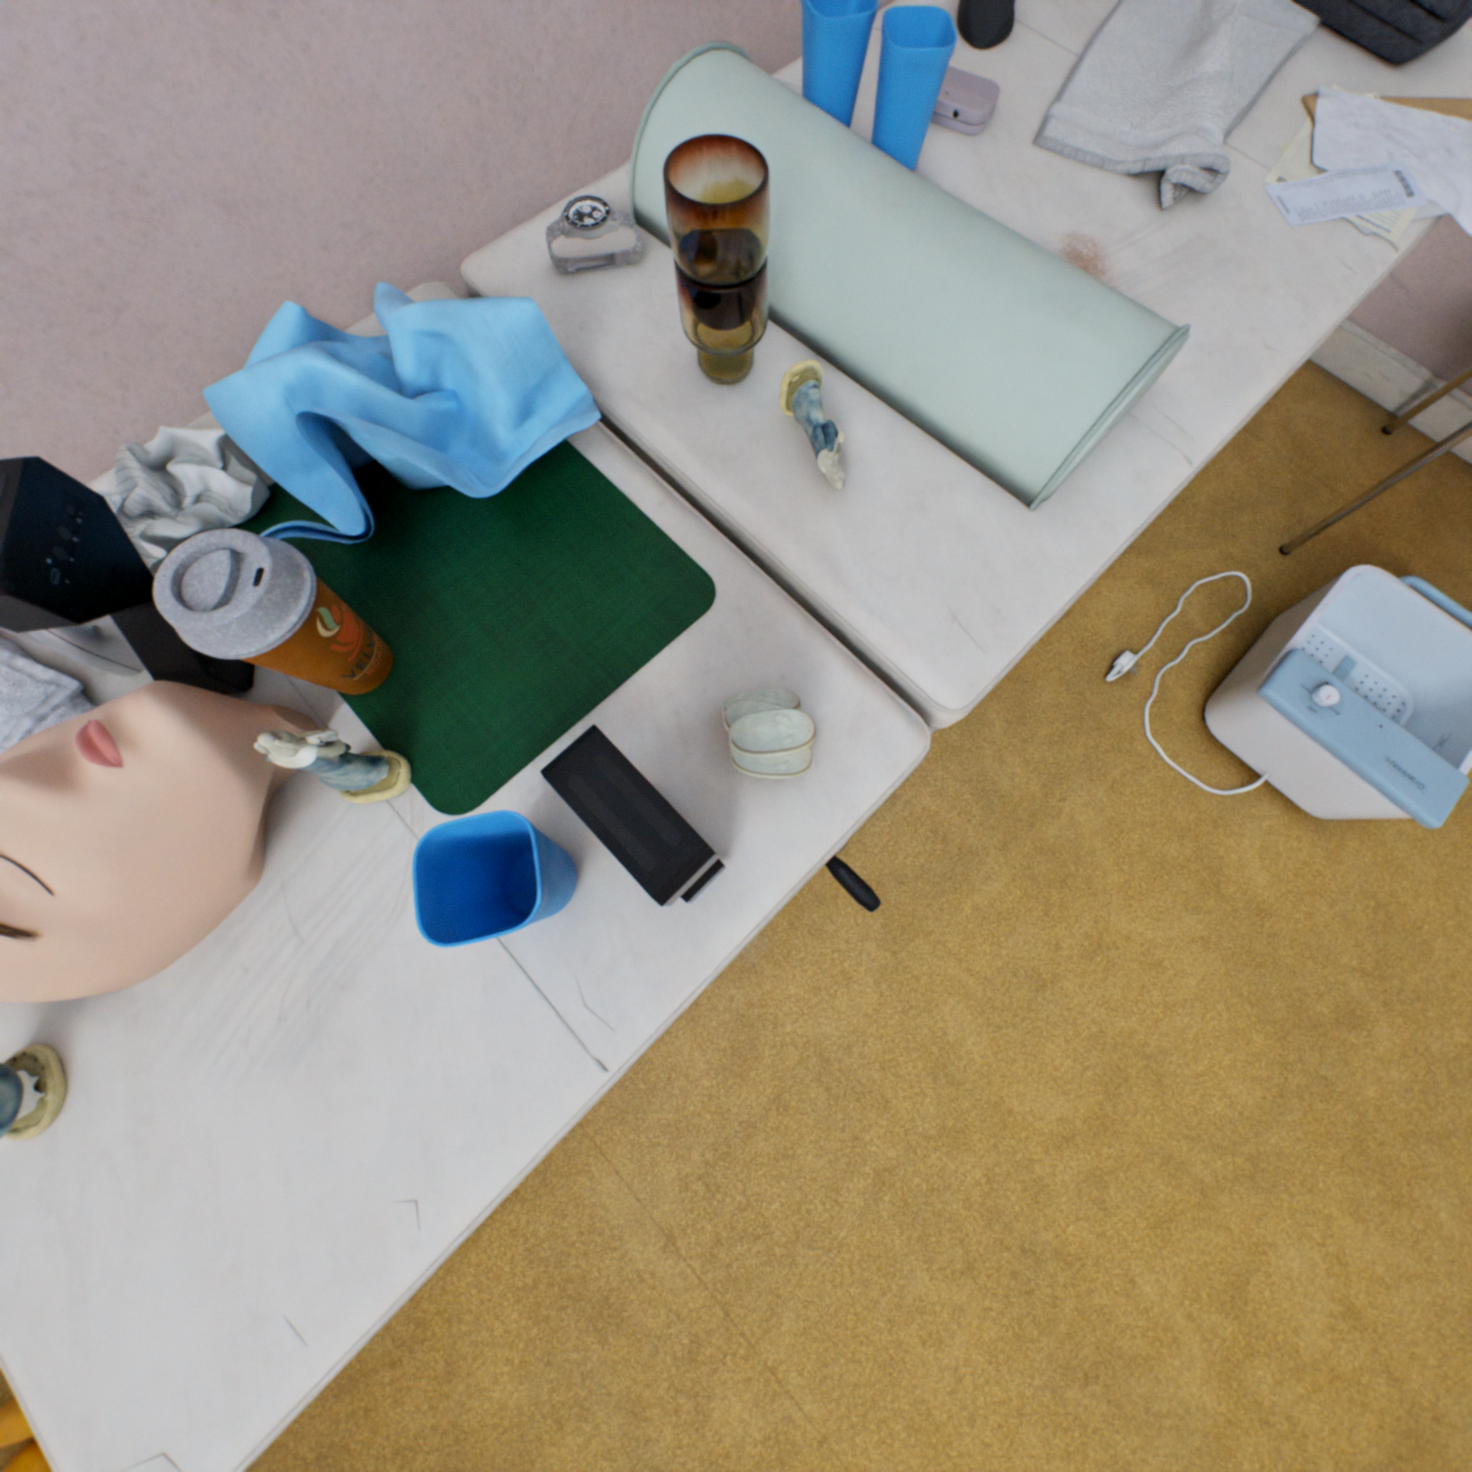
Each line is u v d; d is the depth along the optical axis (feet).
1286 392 4.443
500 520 1.524
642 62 2.215
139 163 1.539
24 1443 2.549
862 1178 2.908
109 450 1.901
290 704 1.372
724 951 1.254
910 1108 3.001
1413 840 3.468
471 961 1.220
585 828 1.305
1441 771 2.935
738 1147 2.934
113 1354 1.023
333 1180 1.104
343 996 1.195
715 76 1.633
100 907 1.023
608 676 1.406
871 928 3.251
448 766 1.333
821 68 1.763
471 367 1.429
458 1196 1.103
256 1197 1.094
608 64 2.141
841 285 1.565
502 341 1.398
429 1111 1.140
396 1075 1.157
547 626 1.440
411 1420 2.602
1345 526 4.102
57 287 1.587
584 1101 1.172
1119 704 3.674
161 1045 1.162
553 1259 2.783
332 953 1.218
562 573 1.484
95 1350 1.024
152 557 1.440
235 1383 1.016
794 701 1.341
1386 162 2.003
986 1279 2.801
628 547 1.510
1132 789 3.517
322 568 1.472
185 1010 1.181
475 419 1.553
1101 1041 3.113
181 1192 1.093
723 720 1.287
